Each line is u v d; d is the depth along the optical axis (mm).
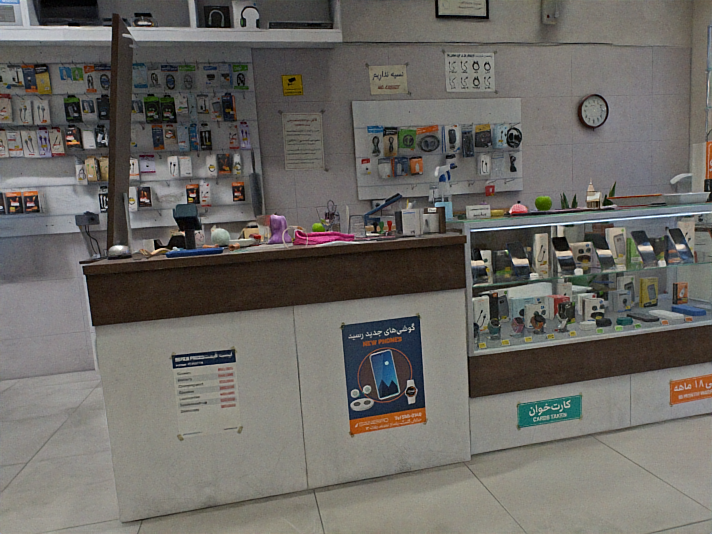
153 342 1676
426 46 3877
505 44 4003
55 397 3074
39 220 3406
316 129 3761
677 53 4350
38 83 3282
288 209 3784
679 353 2165
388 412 1883
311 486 1851
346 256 1764
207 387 1729
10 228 3374
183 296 1661
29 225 3396
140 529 1680
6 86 3249
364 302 1817
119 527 1698
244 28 3271
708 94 4257
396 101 3839
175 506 1751
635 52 4262
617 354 2098
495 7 3961
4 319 3454
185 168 3537
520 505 1673
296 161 3756
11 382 3447
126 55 2011
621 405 2155
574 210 2155
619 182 4367
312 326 1786
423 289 1839
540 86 4111
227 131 3602
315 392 1815
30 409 2893
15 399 3087
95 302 1605
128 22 3226
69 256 3498
